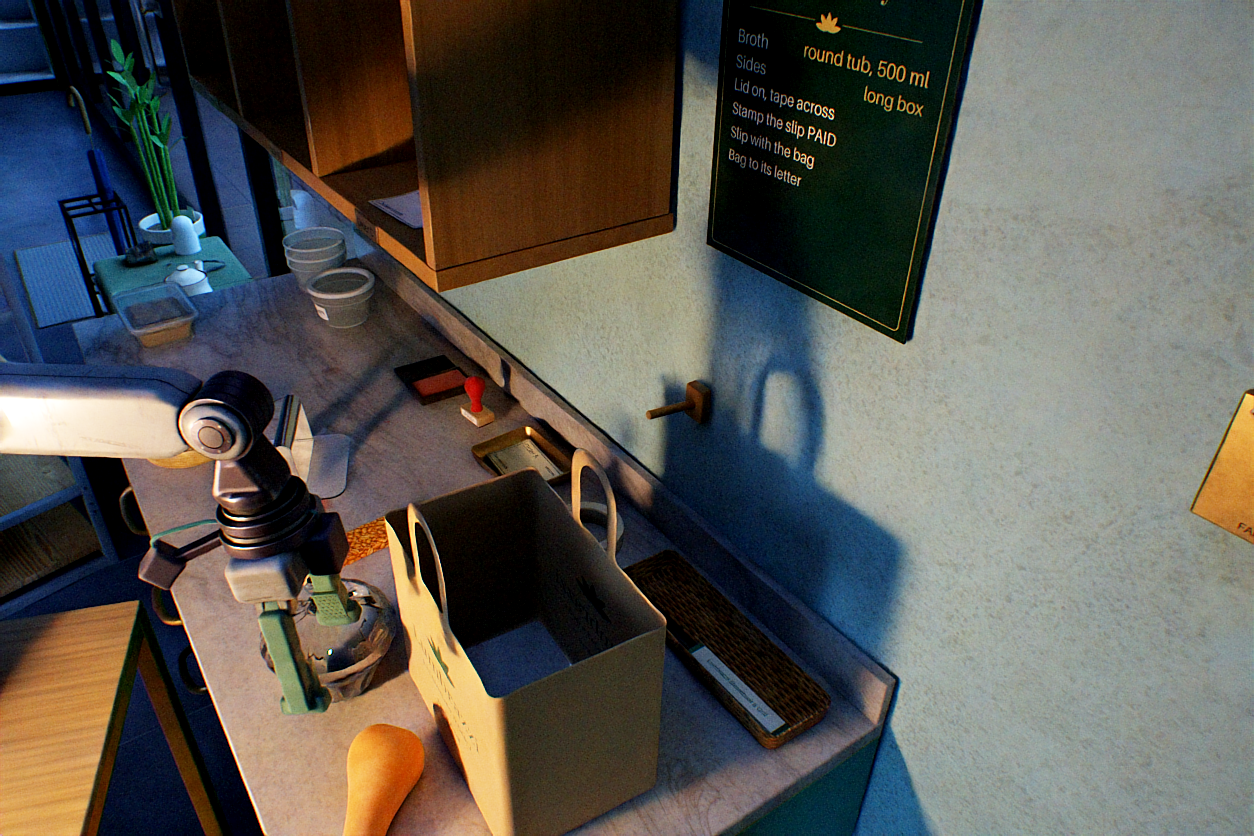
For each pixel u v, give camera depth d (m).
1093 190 0.566
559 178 0.832
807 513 0.906
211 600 1.024
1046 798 0.752
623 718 0.746
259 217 2.675
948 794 0.854
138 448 0.591
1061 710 0.711
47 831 0.902
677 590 1.039
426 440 1.296
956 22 0.600
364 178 1.017
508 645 0.972
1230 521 0.527
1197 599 0.590
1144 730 0.653
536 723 0.689
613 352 1.131
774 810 0.837
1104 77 0.540
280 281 1.748
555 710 0.693
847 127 0.705
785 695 0.913
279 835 0.784
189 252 2.901
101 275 2.774
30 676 1.068
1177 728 0.630
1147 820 0.674
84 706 1.032
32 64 6.630
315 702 0.660
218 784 1.780
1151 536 0.604
